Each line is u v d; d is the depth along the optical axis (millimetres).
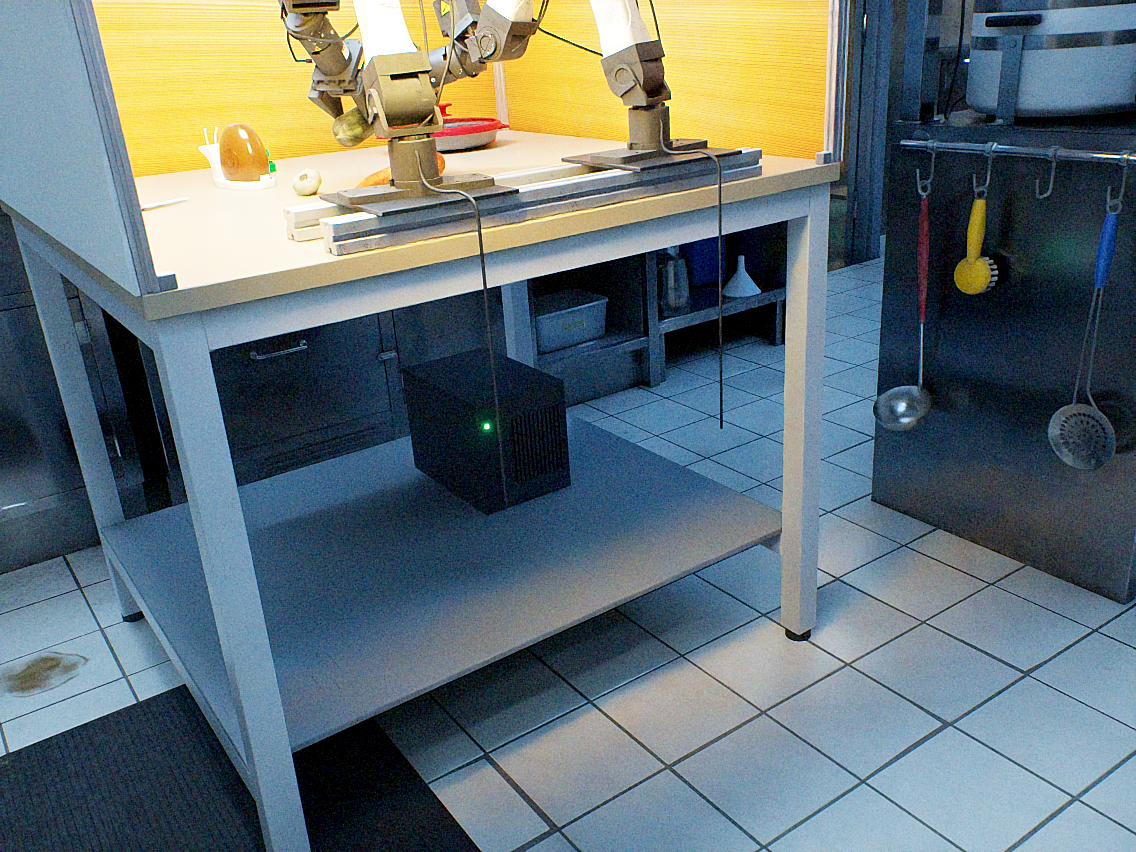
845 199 6190
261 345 2555
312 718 1486
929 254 2189
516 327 2571
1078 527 2074
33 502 2399
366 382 2751
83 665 2073
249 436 2603
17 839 1634
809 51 1652
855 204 4740
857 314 3983
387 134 1285
